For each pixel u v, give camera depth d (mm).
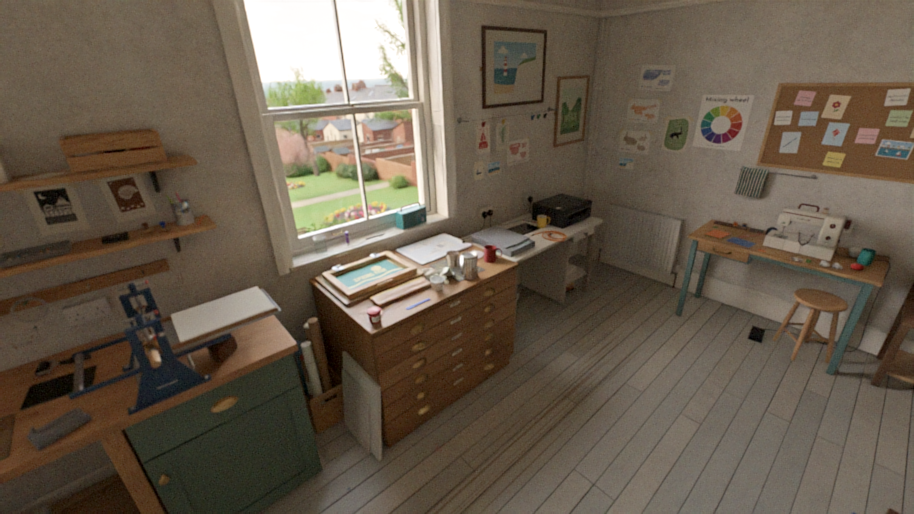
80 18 1495
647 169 3719
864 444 2188
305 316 2489
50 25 1451
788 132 2865
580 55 3609
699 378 2690
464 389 2587
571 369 2807
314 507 1954
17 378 1565
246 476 1775
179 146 1810
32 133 1497
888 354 2481
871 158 2590
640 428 2328
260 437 1766
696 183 3436
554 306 3567
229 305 1680
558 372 2782
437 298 2150
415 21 2595
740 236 3018
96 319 1787
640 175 3786
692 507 1901
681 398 2531
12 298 1575
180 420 1506
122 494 1822
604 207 4176
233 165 1979
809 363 2794
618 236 4042
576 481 2039
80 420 1330
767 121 2947
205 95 1821
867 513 1853
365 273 2399
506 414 2453
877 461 2093
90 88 1566
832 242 2591
